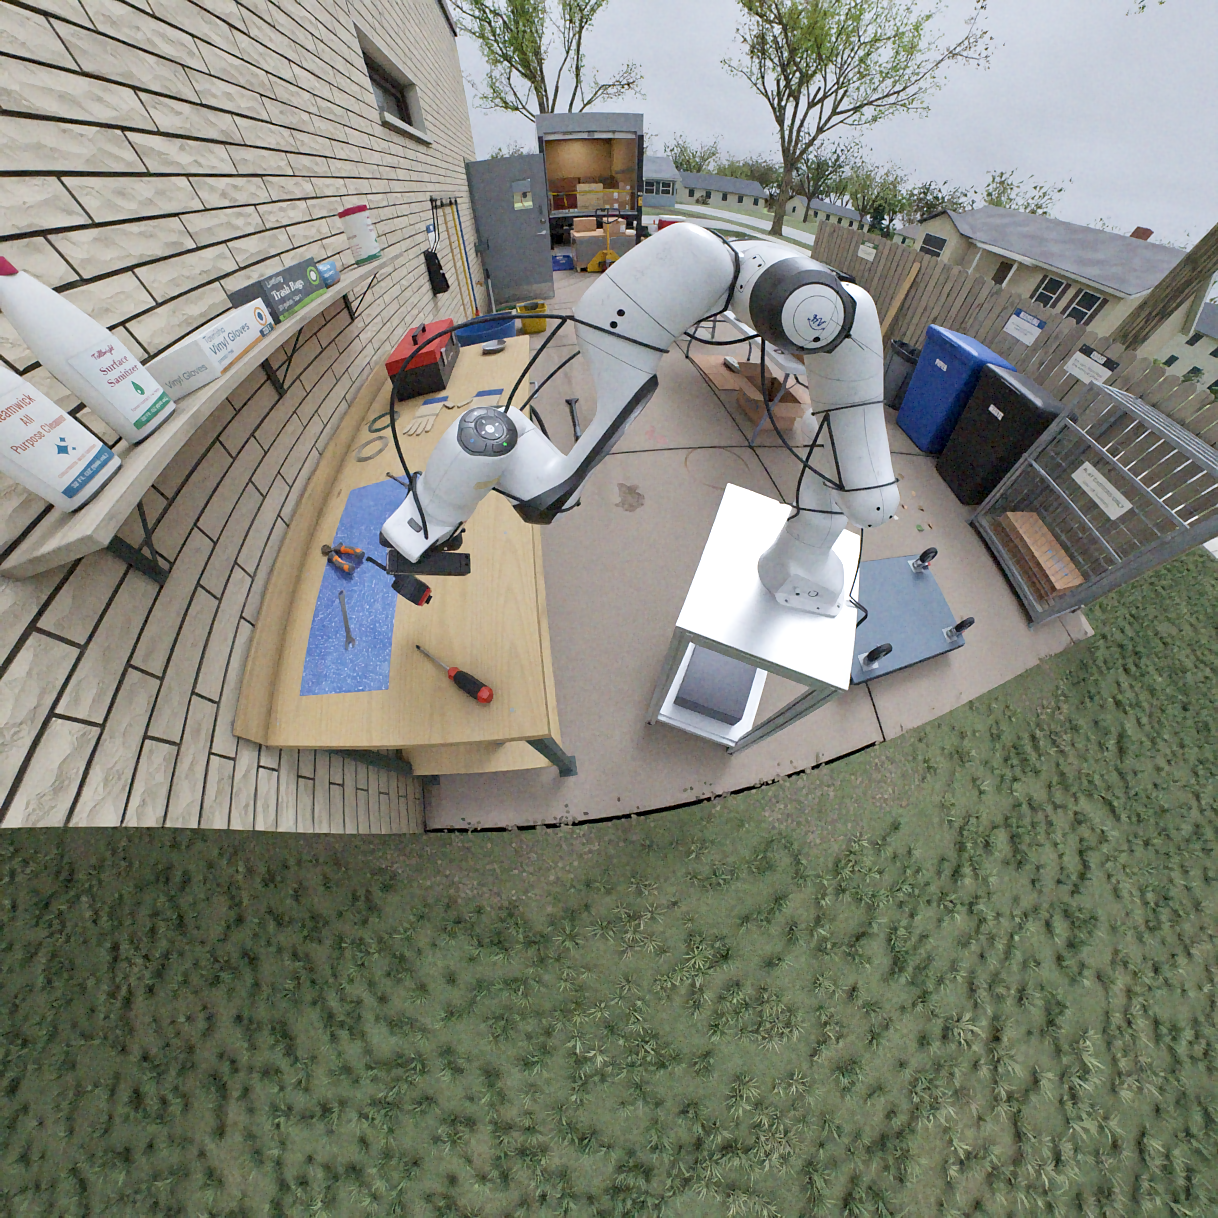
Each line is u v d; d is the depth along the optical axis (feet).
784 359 5.438
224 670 1.723
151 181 0.835
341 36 1.797
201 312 1.347
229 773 1.564
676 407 8.482
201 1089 1.756
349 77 2.098
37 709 0.646
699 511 6.725
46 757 0.645
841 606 2.501
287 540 2.499
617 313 0.998
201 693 1.496
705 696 4.250
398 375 1.024
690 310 0.992
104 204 0.686
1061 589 4.865
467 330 7.866
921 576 5.529
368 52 2.521
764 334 0.968
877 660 4.563
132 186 0.765
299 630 2.393
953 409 6.696
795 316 0.833
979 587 5.903
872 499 1.469
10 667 0.583
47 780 0.631
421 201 4.952
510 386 3.932
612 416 1.295
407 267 4.749
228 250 1.418
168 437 0.883
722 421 8.218
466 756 4.009
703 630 2.463
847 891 3.444
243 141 1.259
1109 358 3.618
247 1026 2.288
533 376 9.460
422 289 5.615
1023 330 5.087
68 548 0.609
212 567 1.698
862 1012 2.582
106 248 0.751
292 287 1.640
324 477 3.075
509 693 2.190
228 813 1.458
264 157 1.458
